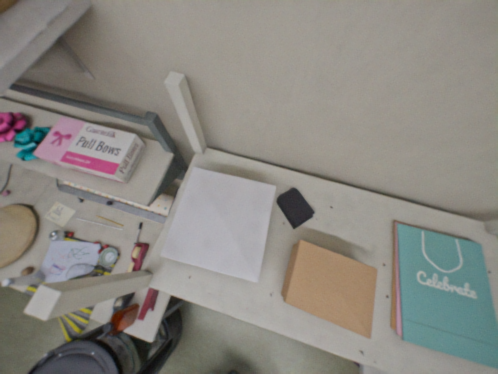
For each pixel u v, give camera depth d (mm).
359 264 409
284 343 1648
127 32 354
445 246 475
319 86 338
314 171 604
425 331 410
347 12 237
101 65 454
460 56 243
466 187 462
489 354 395
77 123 600
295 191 538
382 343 418
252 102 418
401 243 477
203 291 453
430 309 425
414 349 414
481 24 213
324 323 431
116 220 1147
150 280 459
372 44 259
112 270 1045
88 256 1066
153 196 592
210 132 578
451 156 391
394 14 227
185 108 407
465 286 442
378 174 519
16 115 660
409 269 455
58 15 283
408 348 415
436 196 532
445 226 513
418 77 279
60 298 227
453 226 513
